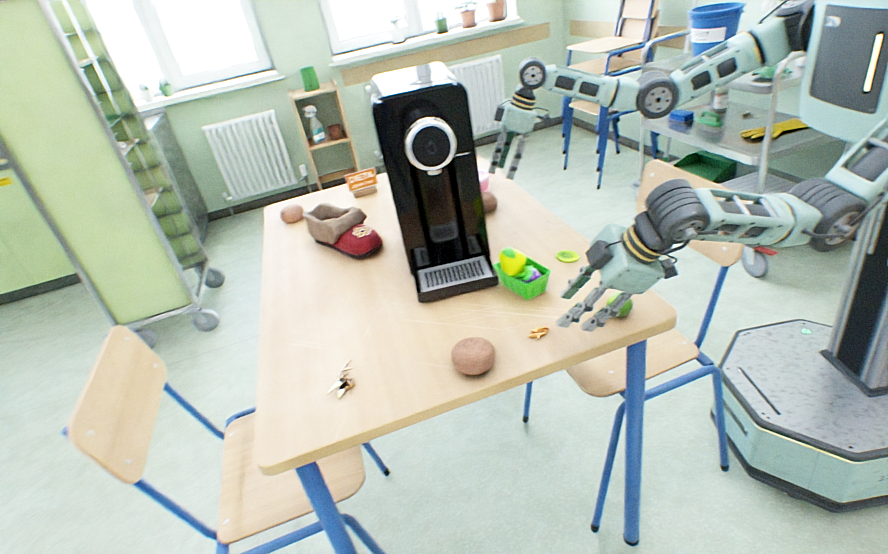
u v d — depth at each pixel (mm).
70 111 2010
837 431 1237
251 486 1151
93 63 2354
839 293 2038
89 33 2301
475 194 1125
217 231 3751
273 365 1022
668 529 1368
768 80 1951
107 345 1047
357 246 1327
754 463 1370
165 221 2756
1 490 1910
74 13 2254
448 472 1639
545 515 1460
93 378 957
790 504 1368
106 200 2189
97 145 2089
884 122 800
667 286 2268
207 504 1695
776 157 2039
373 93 1077
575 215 2995
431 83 1027
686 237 698
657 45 3156
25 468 1987
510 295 1087
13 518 1786
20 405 2343
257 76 3629
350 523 1072
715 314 2058
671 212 693
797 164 2482
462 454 1689
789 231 780
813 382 1372
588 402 1785
